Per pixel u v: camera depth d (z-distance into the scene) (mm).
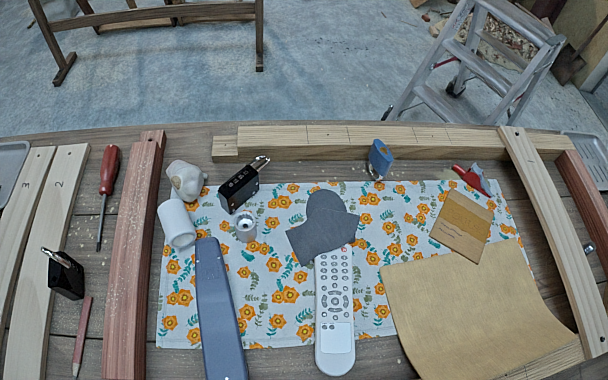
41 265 415
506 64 2190
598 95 2260
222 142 561
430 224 532
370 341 425
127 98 1673
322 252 462
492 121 1209
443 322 438
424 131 588
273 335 419
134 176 483
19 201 467
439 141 578
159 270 452
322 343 399
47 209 466
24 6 2328
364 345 421
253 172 494
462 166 610
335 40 2114
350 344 400
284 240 496
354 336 426
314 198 538
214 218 505
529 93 1324
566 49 2162
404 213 540
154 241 476
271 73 1859
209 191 531
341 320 417
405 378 399
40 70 1788
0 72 1774
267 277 463
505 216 554
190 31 2065
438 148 580
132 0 1916
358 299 455
